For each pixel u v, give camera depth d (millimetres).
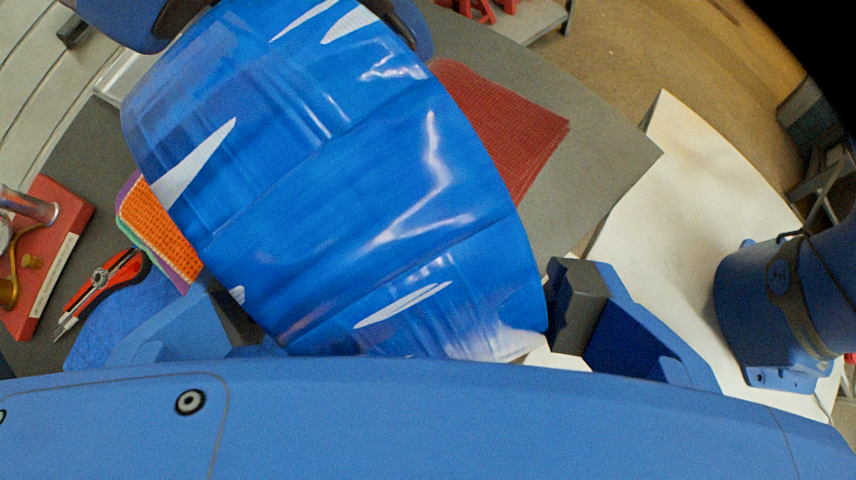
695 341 255
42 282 384
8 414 64
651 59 412
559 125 186
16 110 454
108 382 60
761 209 153
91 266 385
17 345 459
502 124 207
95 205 368
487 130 214
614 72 533
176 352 84
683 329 259
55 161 379
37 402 63
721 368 246
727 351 238
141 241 343
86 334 400
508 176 219
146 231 337
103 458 51
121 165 345
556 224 221
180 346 84
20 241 386
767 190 134
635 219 252
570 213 213
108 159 349
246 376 52
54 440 56
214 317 86
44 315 428
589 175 196
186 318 81
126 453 51
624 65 495
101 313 387
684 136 180
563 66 615
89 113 345
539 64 174
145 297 362
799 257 92
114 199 357
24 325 409
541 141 198
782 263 116
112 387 58
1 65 343
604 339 61
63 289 408
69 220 350
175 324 79
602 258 281
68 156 369
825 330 90
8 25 269
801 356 139
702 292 237
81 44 405
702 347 253
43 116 508
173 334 80
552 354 327
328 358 51
